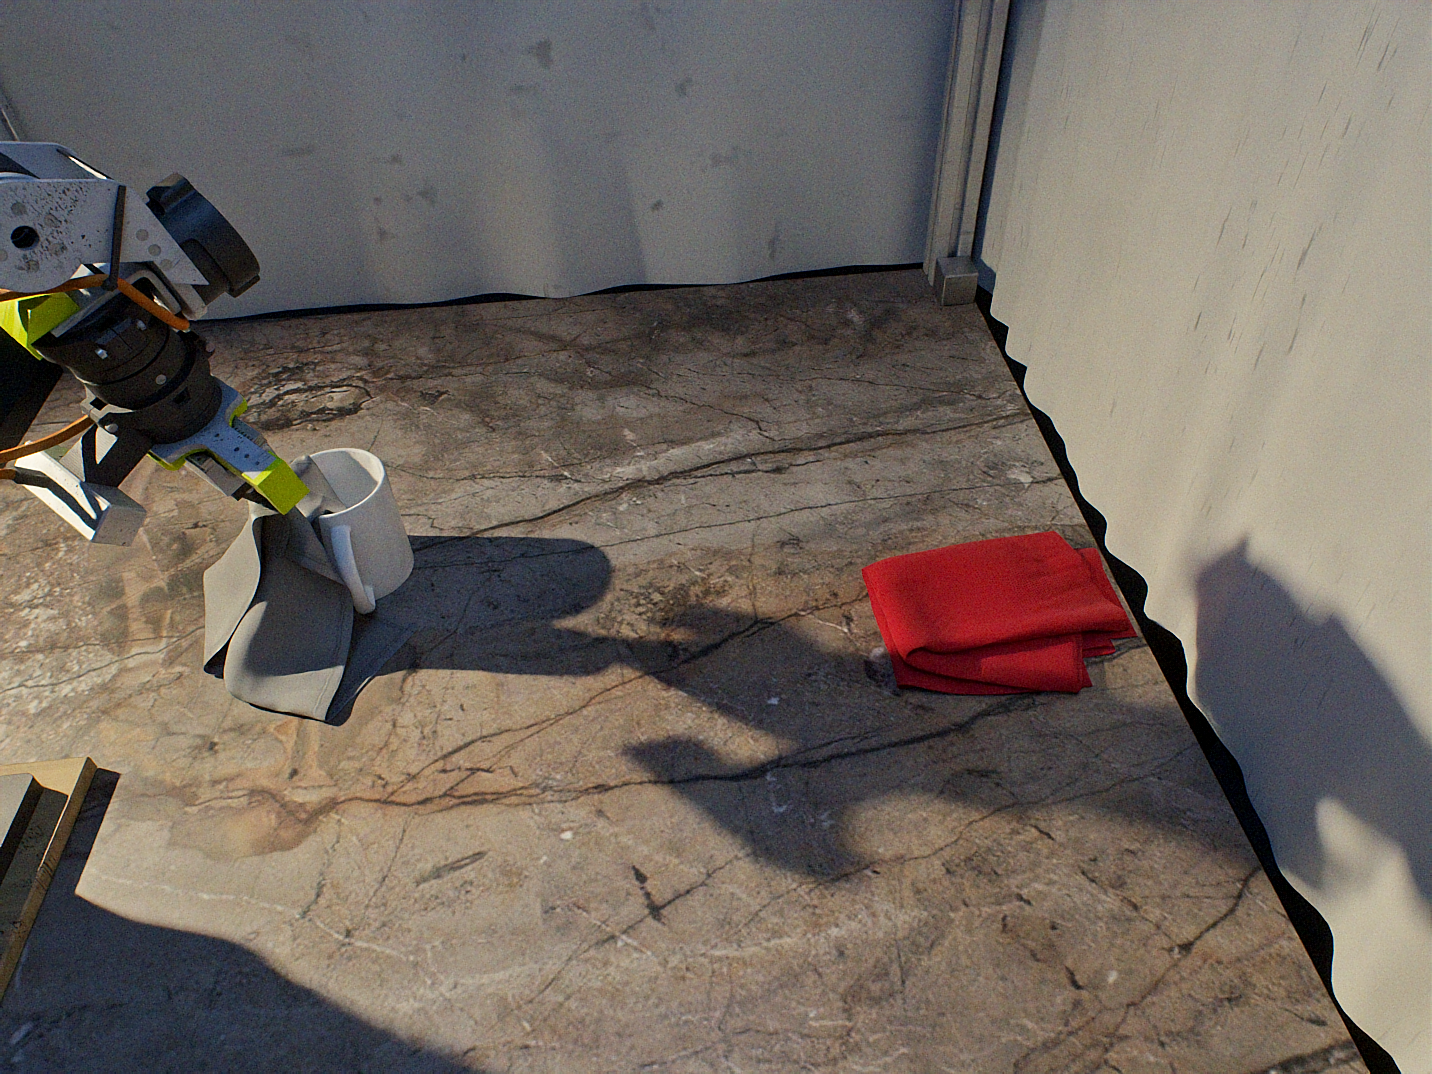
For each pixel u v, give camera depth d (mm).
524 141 1042
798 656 785
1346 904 608
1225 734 713
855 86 1049
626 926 639
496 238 1126
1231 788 1502
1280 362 619
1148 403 767
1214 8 646
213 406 647
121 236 545
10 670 804
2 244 512
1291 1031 586
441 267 1138
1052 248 946
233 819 703
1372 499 547
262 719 761
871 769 712
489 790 711
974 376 1030
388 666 792
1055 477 919
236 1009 614
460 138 1051
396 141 1039
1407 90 505
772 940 630
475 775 720
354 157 1047
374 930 644
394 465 963
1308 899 637
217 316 1150
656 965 622
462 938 638
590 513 907
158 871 679
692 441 973
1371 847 578
